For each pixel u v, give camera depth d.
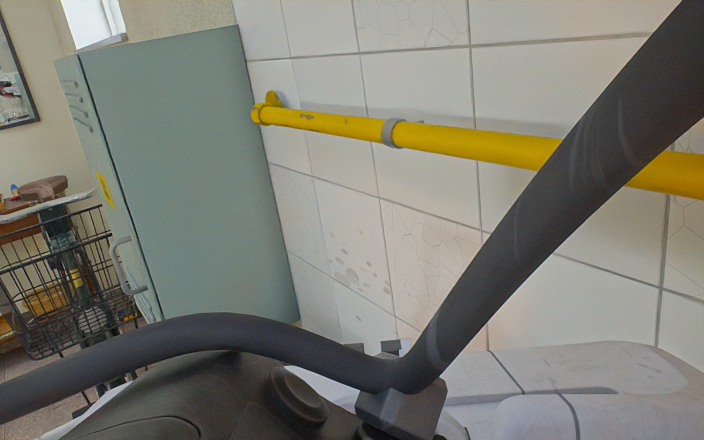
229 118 0.746
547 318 0.410
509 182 0.397
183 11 0.902
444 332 0.065
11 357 2.777
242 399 0.071
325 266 0.742
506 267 0.051
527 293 0.419
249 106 0.759
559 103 0.339
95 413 0.071
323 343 0.082
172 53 0.682
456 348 0.067
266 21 0.651
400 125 0.417
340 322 0.761
